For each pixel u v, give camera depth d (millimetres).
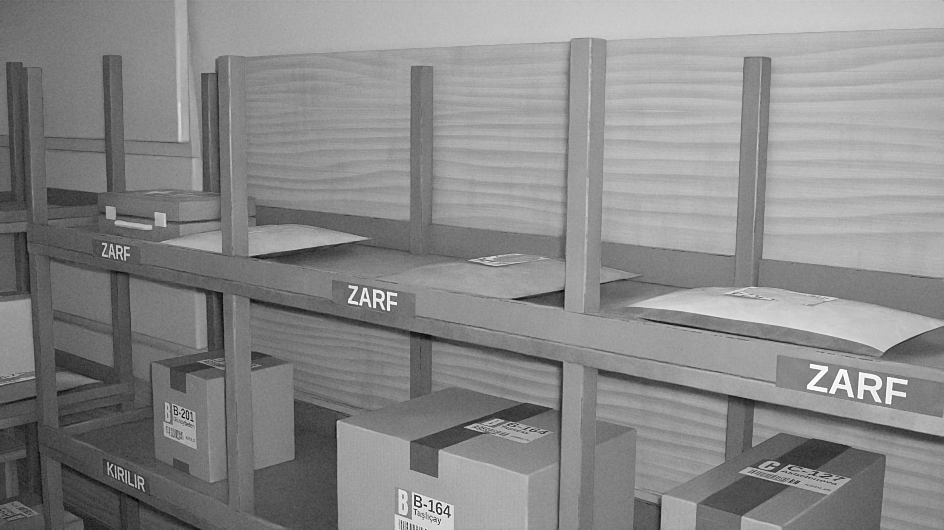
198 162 2153
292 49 1899
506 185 1584
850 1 1219
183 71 2103
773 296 1071
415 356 1696
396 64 1711
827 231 1258
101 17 2266
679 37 1365
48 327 1799
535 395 1588
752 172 1274
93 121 2331
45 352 1799
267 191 1970
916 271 1192
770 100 1290
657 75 1392
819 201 1261
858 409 842
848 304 1046
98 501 2630
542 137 1529
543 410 1438
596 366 1012
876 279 1202
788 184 1285
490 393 1649
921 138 1173
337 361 1886
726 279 1331
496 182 1596
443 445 1283
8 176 2707
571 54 995
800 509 1001
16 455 2725
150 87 2164
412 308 1170
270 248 1537
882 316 1008
